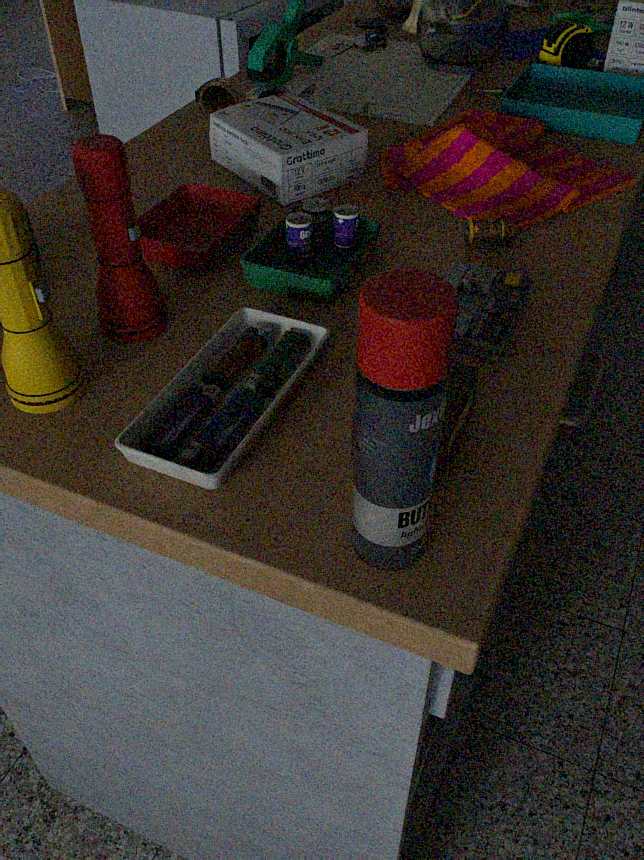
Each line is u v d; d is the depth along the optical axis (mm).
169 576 617
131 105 1797
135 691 815
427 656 494
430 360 390
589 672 1417
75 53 3273
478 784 1269
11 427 613
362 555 508
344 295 749
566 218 863
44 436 605
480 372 660
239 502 552
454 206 875
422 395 405
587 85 1138
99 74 1792
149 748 917
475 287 731
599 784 1267
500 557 515
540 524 1679
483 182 906
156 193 914
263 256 778
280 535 530
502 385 647
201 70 1633
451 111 1100
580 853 1189
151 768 964
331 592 496
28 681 952
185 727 820
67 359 614
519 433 604
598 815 1231
